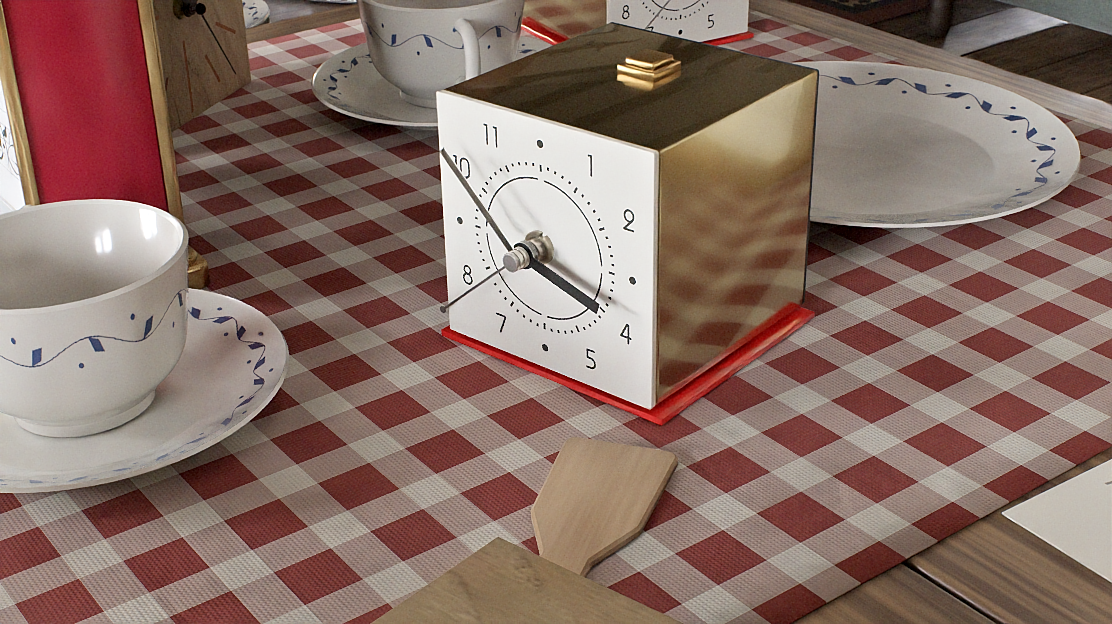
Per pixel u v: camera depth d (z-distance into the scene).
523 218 0.546
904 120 0.769
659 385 0.540
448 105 0.549
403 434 0.540
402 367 0.581
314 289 0.639
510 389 0.565
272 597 0.462
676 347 0.541
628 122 0.520
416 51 0.768
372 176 0.743
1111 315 0.606
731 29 0.903
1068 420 0.539
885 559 0.472
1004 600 0.455
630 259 0.519
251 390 0.539
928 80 0.791
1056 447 0.525
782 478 0.512
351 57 0.847
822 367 0.575
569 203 0.528
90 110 0.592
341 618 0.453
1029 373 0.568
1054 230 0.675
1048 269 0.642
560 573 0.375
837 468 0.516
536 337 0.565
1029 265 0.645
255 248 0.675
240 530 0.492
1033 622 0.446
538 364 0.570
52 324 0.486
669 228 0.515
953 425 0.538
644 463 0.513
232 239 0.683
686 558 0.475
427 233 0.685
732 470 0.516
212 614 0.456
